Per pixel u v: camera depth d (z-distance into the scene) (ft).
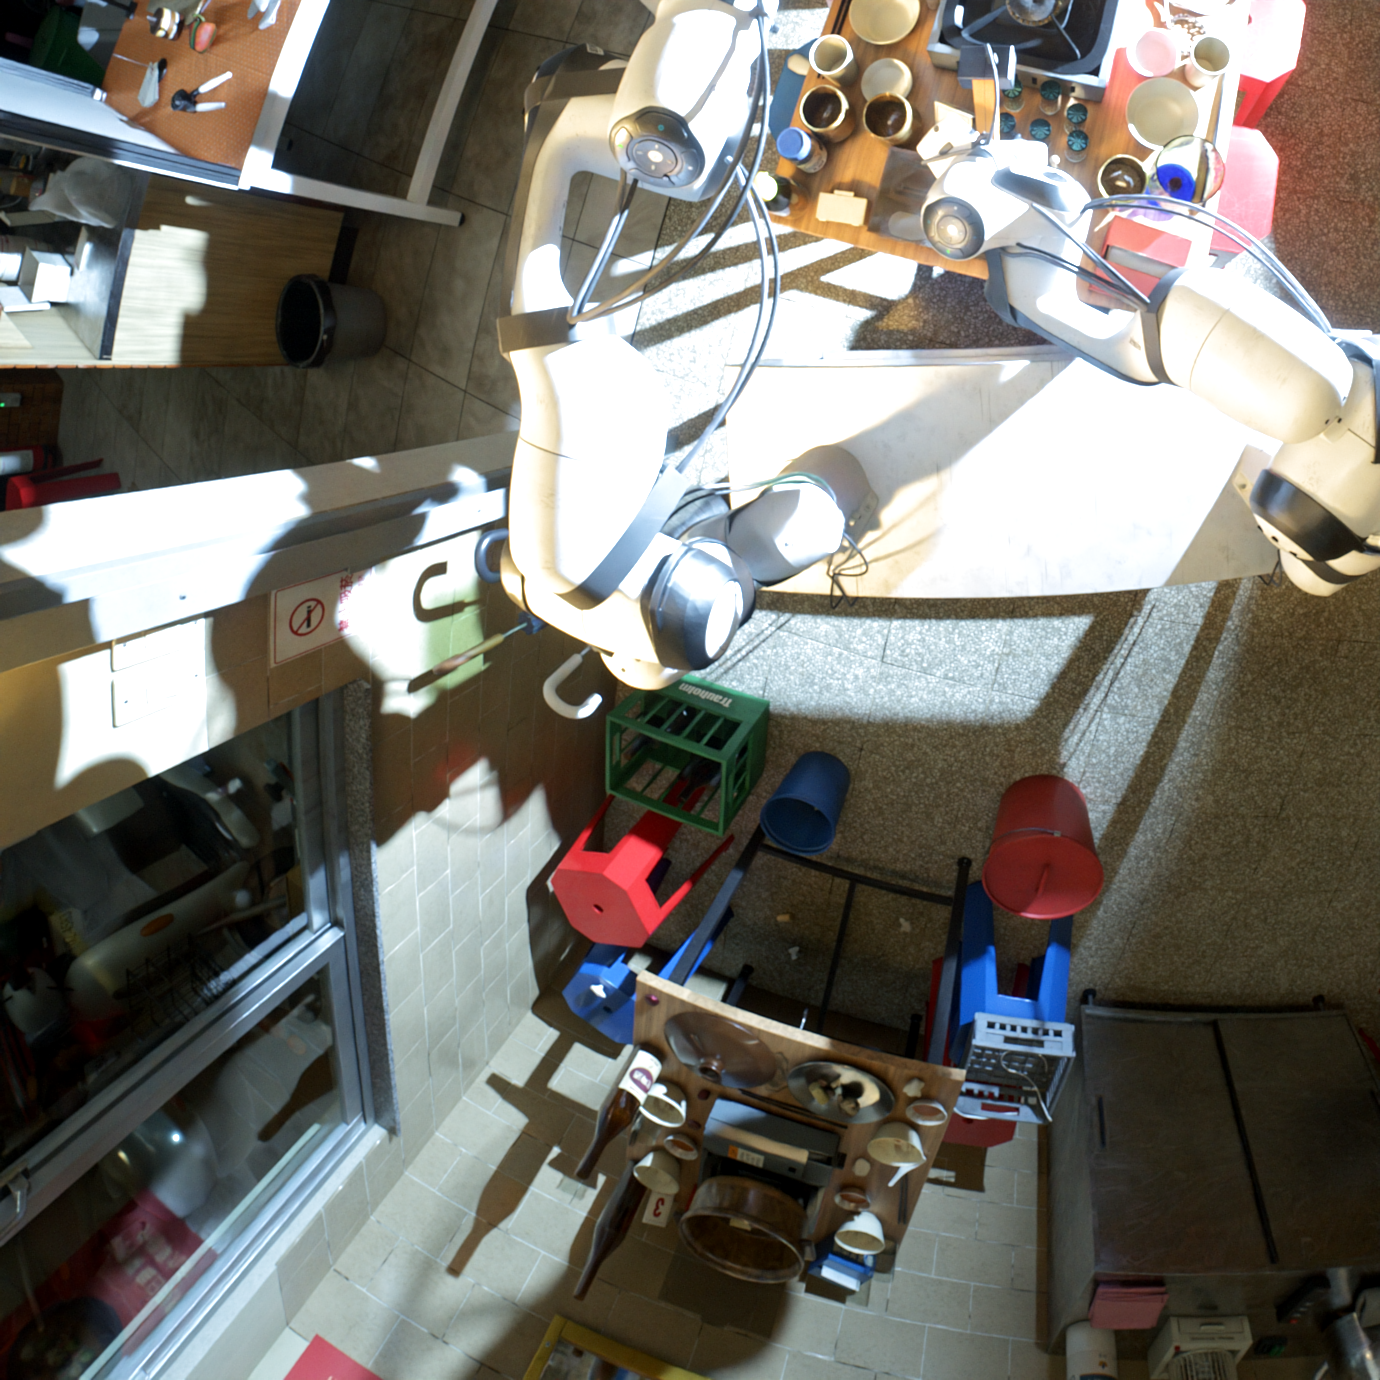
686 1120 1.859
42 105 2.238
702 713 4.327
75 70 5.277
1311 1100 2.588
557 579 1.126
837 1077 2.068
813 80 3.488
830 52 3.388
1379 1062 3.202
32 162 3.092
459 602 2.912
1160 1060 3.130
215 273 3.902
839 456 3.452
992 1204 2.100
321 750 1.854
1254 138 4.349
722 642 1.389
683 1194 1.609
